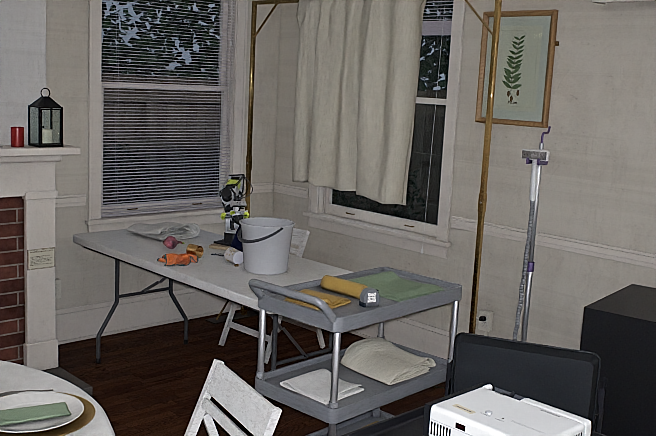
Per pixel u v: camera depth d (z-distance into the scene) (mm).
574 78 4323
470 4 4335
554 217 4471
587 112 4285
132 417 4104
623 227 4190
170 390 4477
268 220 4259
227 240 4657
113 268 5327
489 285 4813
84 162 5077
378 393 3136
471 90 4801
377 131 4823
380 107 4807
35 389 2423
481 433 1855
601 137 4239
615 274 4240
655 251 4078
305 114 5217
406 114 4695
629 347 3295
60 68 4881
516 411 1944
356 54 4940
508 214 4682
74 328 5185
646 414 3278
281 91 6013
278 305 3110
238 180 4607
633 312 3348
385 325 5421
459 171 4908
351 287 3271
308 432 4032
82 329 5224
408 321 5278
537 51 4455
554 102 4418
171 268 4094
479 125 4779
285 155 6034
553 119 4430
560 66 4376
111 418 4080
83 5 4920
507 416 1912
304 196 5900
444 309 5069
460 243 4943
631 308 3409
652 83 4026
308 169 5286
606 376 3365
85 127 5046
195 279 3919
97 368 4752
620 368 3325
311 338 5498
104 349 5080
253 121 5935
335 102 5093
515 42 4550
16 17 4199
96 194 5150
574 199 4376
